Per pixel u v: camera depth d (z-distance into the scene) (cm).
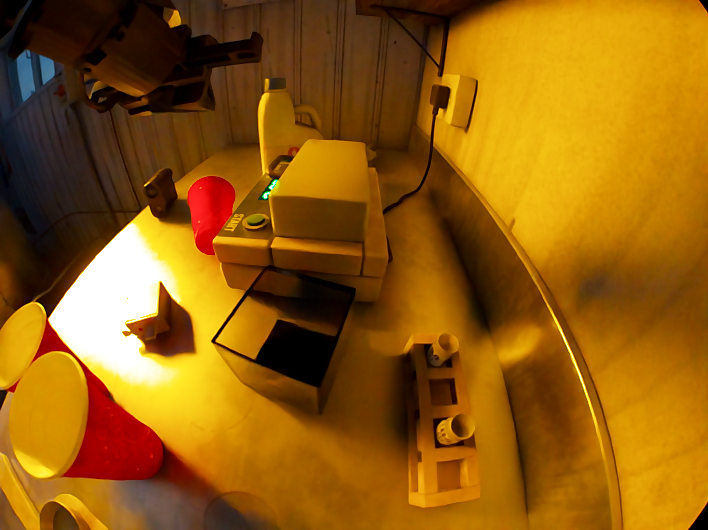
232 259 22.9
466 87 28.8
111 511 7.4
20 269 51.6
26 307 9.6
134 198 90.3
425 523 10.6
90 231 106.5
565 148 14.3
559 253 15.8
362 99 63.4
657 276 6.4
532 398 14.7
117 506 8.0
